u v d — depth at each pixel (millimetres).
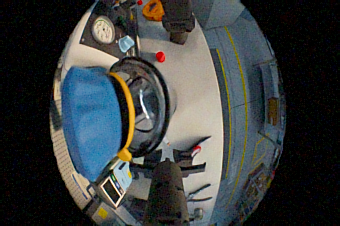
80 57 61
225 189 1266
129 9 195
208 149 286
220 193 1299
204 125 277
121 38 161
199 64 250
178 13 98
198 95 266
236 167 1158
